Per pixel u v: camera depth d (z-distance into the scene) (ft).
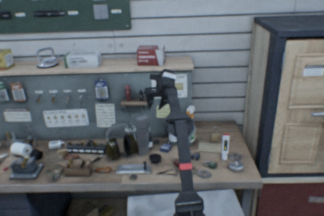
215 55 5.858
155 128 5.848
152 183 4.712
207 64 5.938
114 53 5.916
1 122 5.859
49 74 5.422
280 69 4.633
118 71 5.330
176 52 5.884
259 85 5.444
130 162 5.219
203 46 5.788
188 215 3.503
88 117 5.775
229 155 5.272
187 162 3.567
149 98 4.648
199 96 6.230
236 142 5.666
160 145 5.670
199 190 7.270
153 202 4.248
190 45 5.785
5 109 5.733
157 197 4.335
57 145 5.655
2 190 4.830
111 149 5.153
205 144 5.622
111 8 5.468
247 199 4.990
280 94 4.808
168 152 5.451
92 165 5.182
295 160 5.329
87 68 5.410
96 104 5.651
